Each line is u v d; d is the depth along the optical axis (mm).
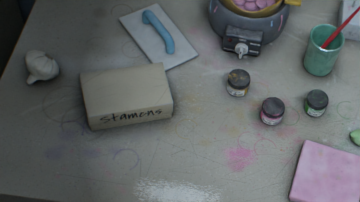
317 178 1045
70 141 1001
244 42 1132
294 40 1226
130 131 1035
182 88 1105
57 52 1088
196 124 1070
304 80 1176
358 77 1210
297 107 1138
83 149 998
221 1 1144
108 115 992
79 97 1048
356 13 1113
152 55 1122
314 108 1111
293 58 1200
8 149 970
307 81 1176
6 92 1023
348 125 1141
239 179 1031
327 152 1078
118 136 1025
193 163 1028
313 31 1136
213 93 1114
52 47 1091
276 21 1145
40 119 1010
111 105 997
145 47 1128
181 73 1122
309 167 1053
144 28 1151
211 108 1095
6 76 1039
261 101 1127
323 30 1158
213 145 1055
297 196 1018
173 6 1204
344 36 1251
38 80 1049
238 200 1010
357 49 1250
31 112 1013
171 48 1119
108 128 1029
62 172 969
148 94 1024
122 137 1025
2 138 978
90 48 1108
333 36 1144
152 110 1023
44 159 974
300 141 1099
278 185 1041
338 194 1037
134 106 1005
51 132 1002
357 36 1248
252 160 1054
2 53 1488
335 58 1151
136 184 985
